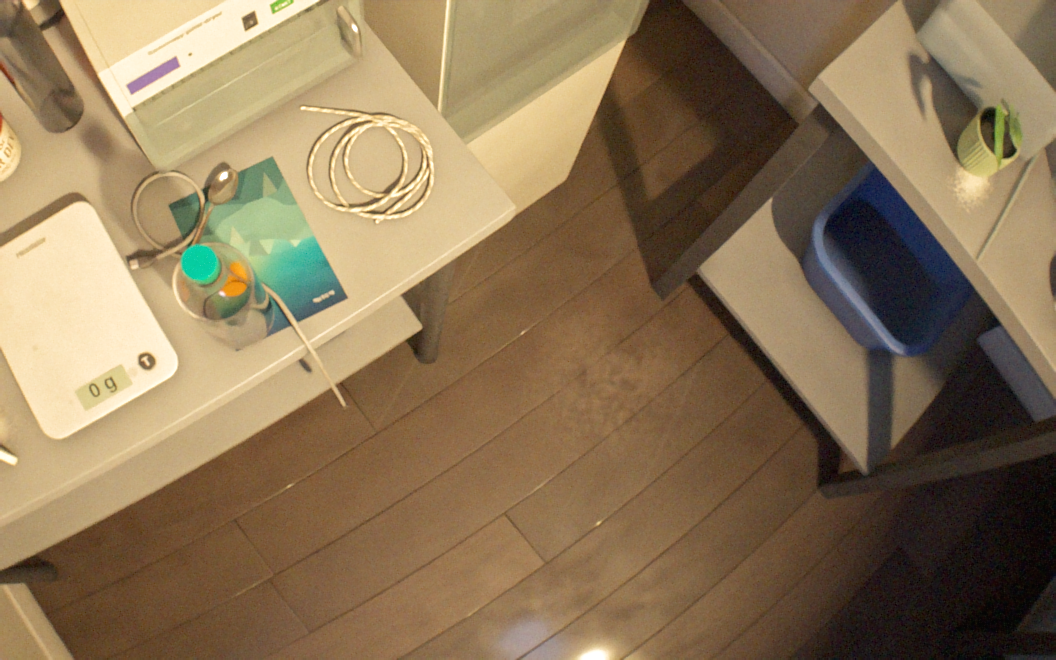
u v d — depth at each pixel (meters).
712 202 1.784
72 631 1.249
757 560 1.359
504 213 0.862
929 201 0.824
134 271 0.817
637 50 1.986
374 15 1.076
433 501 1.450
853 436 1.293
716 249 1.373
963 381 1.530
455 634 1.302
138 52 0.710
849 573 1.320
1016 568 1.252
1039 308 0.746
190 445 1.223
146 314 0.776
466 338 1.627
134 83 0.738
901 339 1.350
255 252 0.833
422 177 0.877
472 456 1.499
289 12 0.813
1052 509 1.318
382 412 1.544
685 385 1.570
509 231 1.748
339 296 0.812
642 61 1.970
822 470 1.454
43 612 1.263
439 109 1.055
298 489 1.455
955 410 1.495
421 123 0.914
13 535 1.107
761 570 1.346
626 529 1.414
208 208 0.856
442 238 0.847
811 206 1.543
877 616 1.253
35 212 0.845
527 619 1.318
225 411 1.258
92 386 0.733
